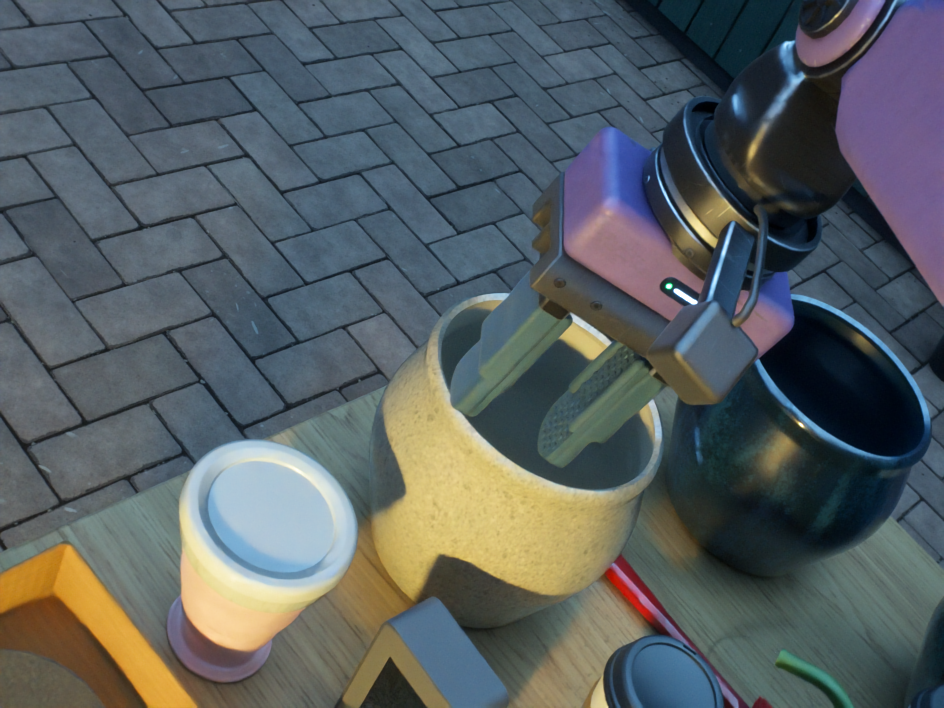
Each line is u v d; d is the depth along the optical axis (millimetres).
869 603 927
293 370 2125
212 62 2628
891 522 1005
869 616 918
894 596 945
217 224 2293
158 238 2204
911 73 387
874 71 404
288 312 2216
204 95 2539
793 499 815
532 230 2703
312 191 2476
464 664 627
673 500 900
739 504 833
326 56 2827
